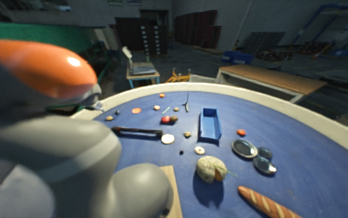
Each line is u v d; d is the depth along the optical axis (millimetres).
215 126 877
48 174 164
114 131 824
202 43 7922
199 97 1306
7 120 150
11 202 429
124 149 748
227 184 578
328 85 1646
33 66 147
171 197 501
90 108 651
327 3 5862
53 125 179
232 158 693
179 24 10381
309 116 919
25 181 488
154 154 717
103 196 206
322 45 6205
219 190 557
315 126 890
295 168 642
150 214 231
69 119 212
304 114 944
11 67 136
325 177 603
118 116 1030
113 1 11915
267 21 5844
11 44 142
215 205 509
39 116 184
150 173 291
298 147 754
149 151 735
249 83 1958
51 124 179
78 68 188
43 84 157
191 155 710
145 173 286
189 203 516
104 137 217
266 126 916
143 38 5395
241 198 530
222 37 7131
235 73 1774
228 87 1312
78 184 178
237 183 581
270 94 1762
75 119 219
